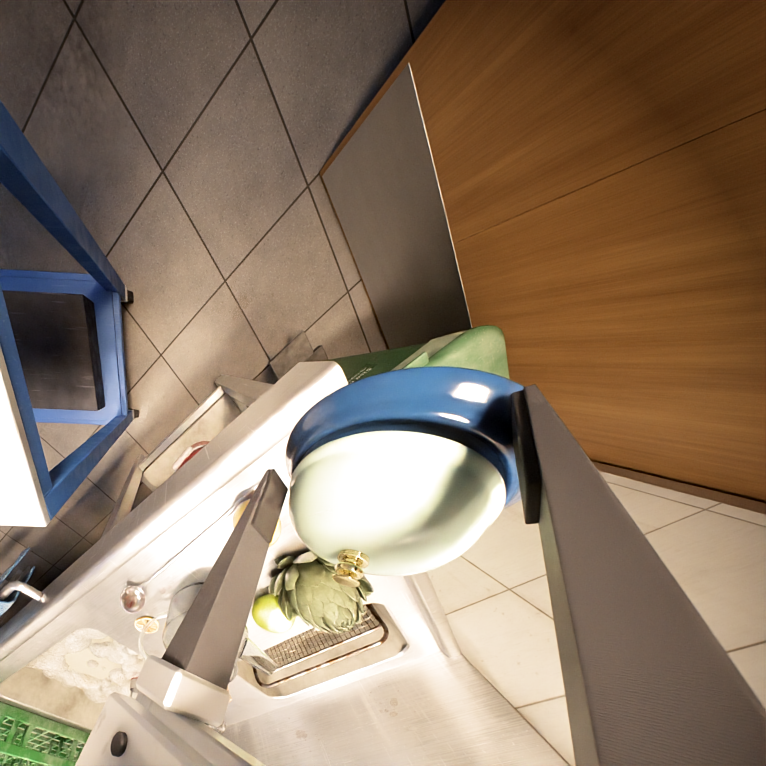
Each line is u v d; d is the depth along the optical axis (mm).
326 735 615
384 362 618
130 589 448
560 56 326
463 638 574
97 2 584
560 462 50
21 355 709
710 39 254
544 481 50
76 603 473
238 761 62
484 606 582
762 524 410
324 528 95
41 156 708
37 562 1539
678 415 447
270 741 687
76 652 700
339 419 91
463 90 412
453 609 616
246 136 691
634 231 366
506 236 485
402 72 454
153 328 923
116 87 647
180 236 796
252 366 989
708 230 320
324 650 679
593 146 349
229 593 97
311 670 577
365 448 82
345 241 802
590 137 347
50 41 611
